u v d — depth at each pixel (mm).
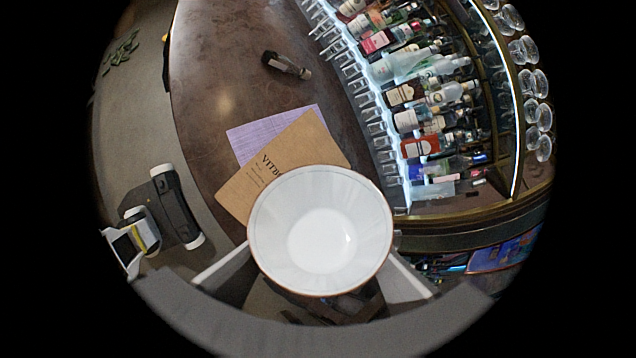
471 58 263
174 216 516
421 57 352
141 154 496
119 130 312
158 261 315
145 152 529
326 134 385
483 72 286
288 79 342
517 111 119
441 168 396
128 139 398
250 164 232
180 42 151
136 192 342
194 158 170
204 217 786
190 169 163
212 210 171
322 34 476
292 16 419
